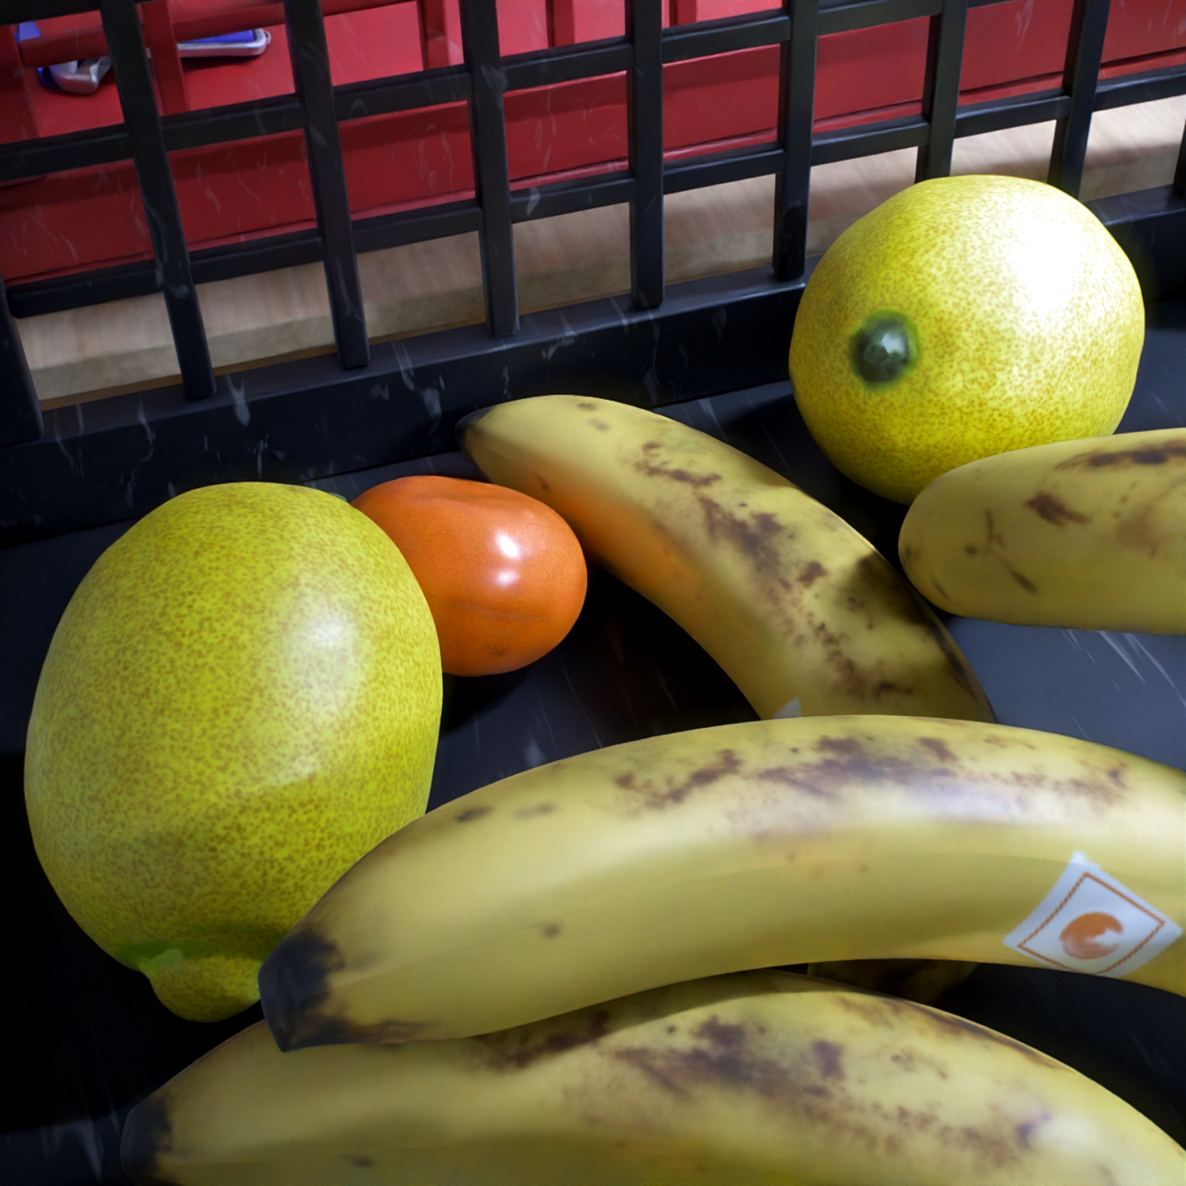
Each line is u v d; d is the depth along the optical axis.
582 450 0.416
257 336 0.532
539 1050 0.293
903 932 0.300
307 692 0.323
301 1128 0.291
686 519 0.395
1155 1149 0.292
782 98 0.436
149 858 0.316
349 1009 0.265
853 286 0.393
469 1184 0.297
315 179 0.413
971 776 0.301
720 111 0.561
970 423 0.388
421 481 0.403
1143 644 0.415
